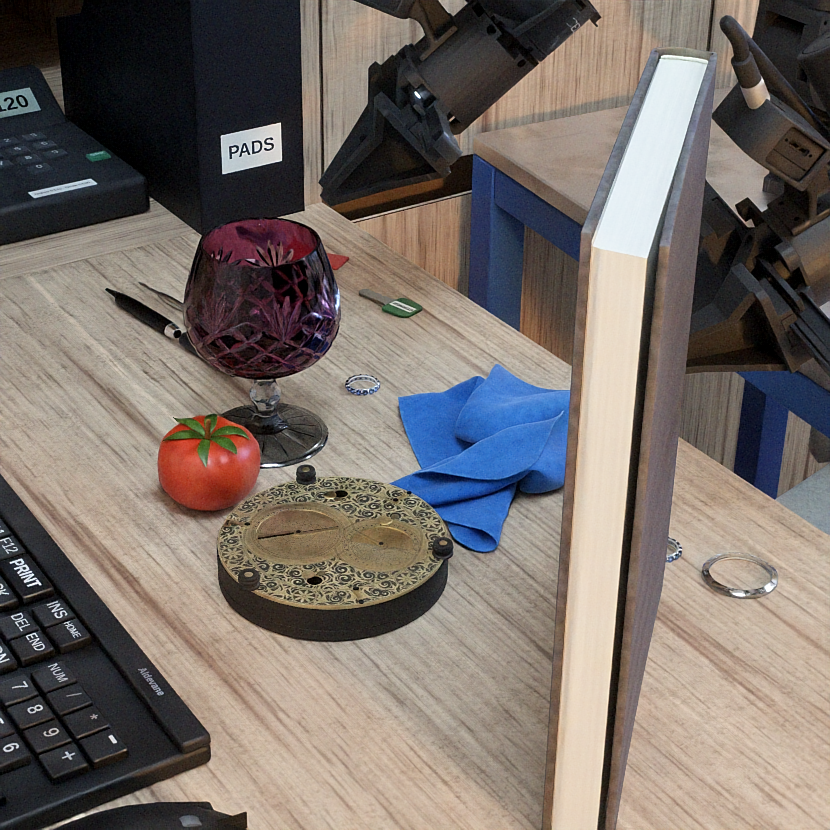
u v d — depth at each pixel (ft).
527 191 4.332
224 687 2.746
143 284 3.961
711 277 2.964
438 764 2.597
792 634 2.883
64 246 4.161
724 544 3.108
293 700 2.720
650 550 2.495
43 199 4.164
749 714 2.705
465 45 3.457
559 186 4.206
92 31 4.448
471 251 4.656
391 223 4.573
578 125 4.563
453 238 4.716
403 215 4.584
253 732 2.654
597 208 2.050
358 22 4.244
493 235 4.546
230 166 4.180
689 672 2.793
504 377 3.507
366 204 4.650
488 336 3.788
